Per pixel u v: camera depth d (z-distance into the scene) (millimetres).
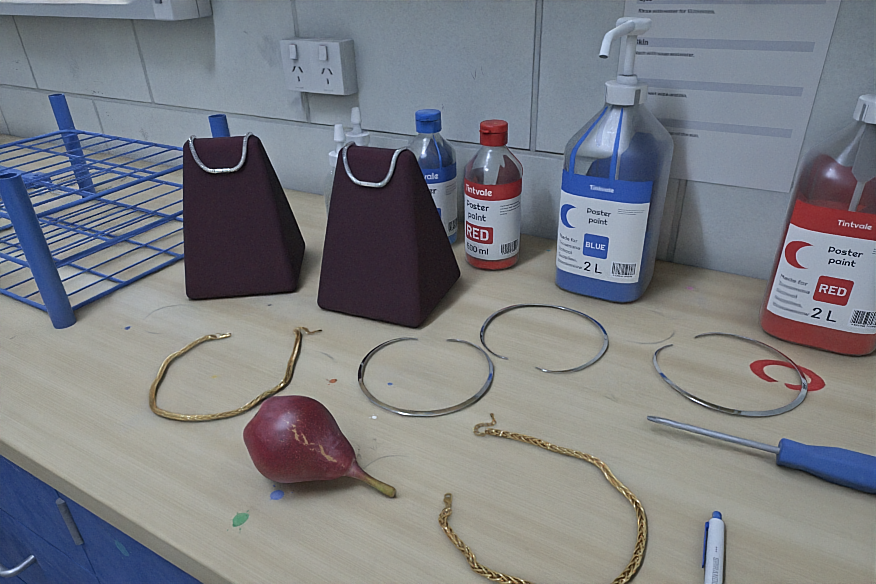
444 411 550
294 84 953
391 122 933
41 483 617
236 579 412
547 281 764
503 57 798
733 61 667
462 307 715
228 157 708
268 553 429
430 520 449
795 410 540
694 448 503
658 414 541
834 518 439
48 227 979
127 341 676
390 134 943
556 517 447
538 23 757
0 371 634
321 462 459
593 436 520
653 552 419
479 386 584
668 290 733
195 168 708
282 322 700
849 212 547
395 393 580
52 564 746
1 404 586
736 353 617
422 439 524
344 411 559
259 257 739
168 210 1028
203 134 1165
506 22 776
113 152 1342
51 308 690
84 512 583
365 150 649
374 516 454
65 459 518
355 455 510
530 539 431
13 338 690
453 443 518
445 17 815
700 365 602
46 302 687
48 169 1258
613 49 726
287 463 450
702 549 420
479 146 874
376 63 900
